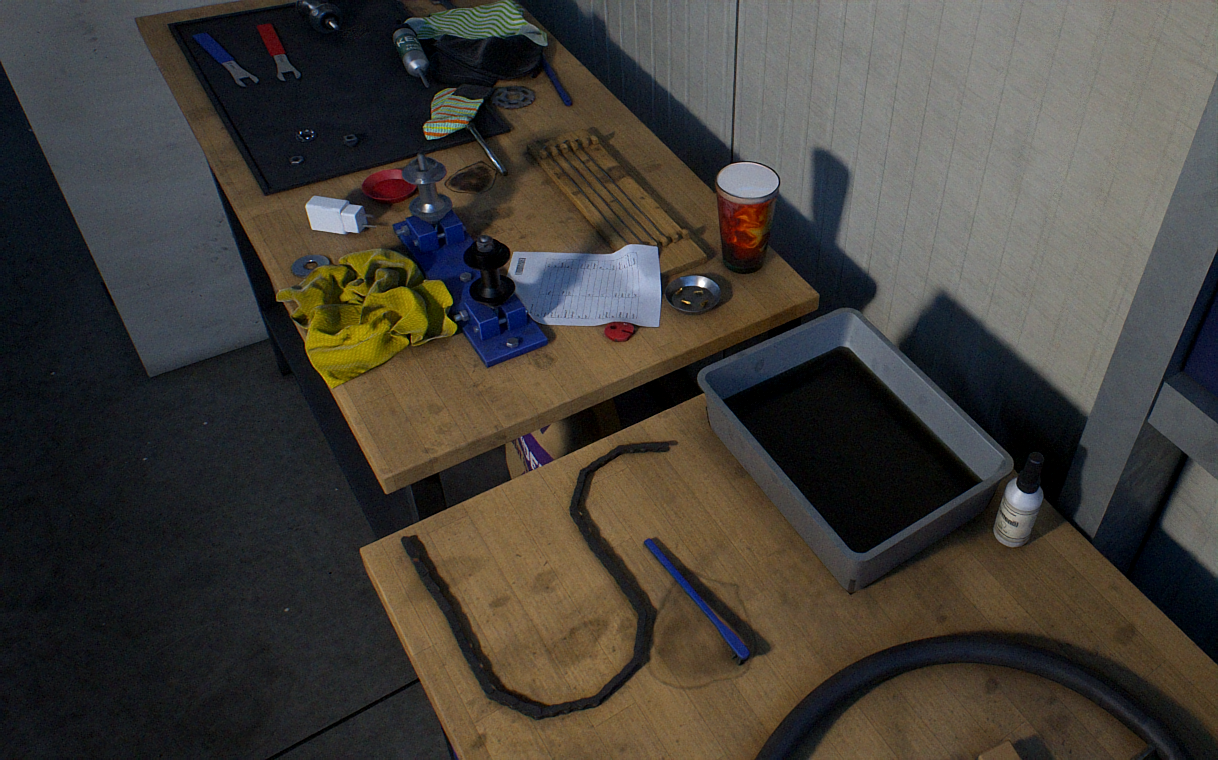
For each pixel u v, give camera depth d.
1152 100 1.094
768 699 0.988
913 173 1.464
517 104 1.735
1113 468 1.123
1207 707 1.042
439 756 1.740
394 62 1.786
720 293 1.427
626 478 1.162
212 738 1.714
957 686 1.023
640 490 1.152
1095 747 0.994
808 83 1.597
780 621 1.052
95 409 2.181
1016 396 1.448
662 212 1.549
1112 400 1.088
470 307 1.302
